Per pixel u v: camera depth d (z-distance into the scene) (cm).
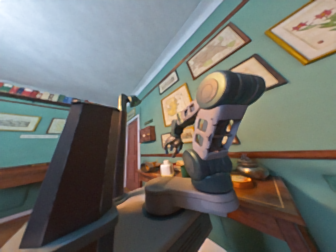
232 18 76.9
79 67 147.9
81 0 84.2
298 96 44.7
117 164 36.1
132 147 213.1
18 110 162.6
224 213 18.5
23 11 87.2
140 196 34.1
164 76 139.3
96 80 177.2
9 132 147.8
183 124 36.5
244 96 14.9
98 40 115.1
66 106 207.0
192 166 23.7
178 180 30.8
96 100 243.2
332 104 37.9
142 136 143.3
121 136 41.5
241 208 30.1
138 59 144.2
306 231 37.0
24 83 168.1
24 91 164.1
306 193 38.8
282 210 23.1
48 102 185.9
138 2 88.5
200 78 90.8
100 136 16.9
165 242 16.8
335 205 34.1
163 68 150.7
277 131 47.7
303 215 38.4
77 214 11.7
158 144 124.0
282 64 50.6
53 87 184.3
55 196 11.3
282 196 28.5
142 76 178.4
